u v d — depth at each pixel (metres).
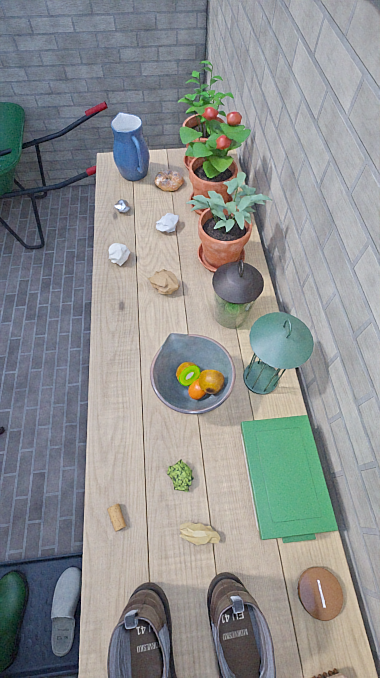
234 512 0.673
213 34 1.525
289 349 0.598
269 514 0.602
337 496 0.698
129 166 1.062
